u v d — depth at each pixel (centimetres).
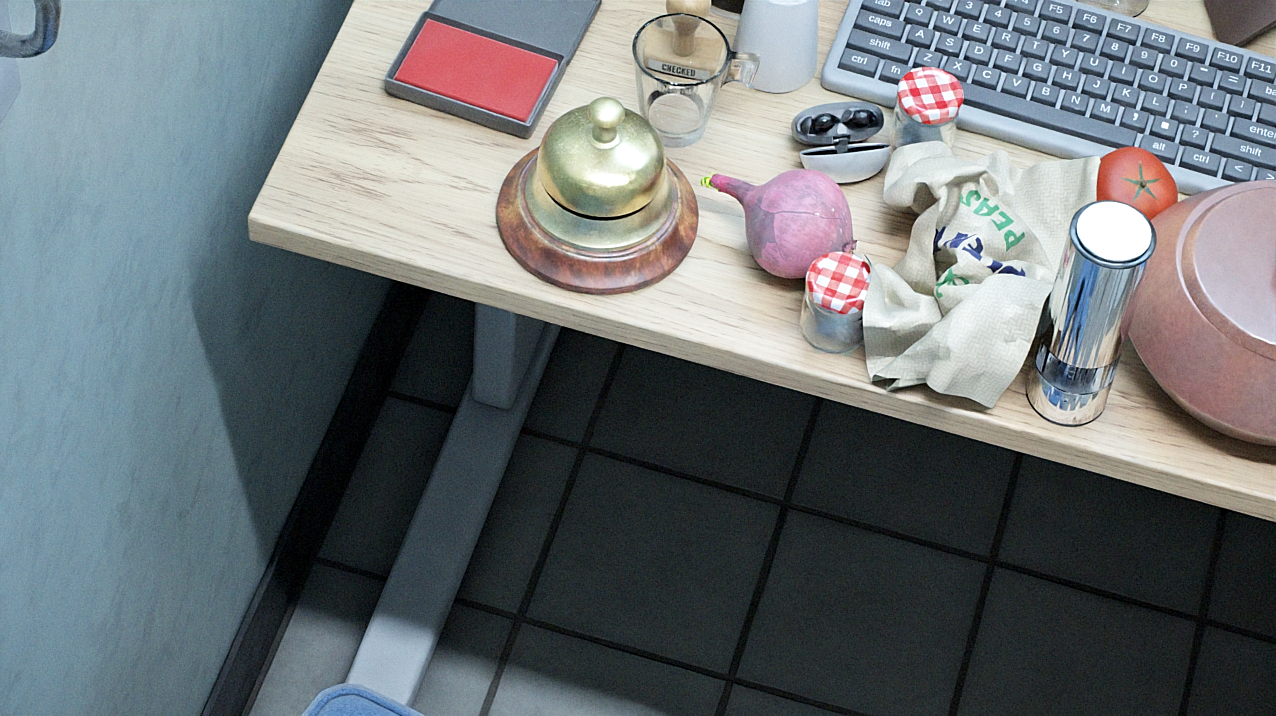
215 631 246.5
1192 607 274.4
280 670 263.7
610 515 276.2
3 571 187.7
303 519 264.2
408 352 286.0
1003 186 201.5
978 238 192.2
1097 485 282.1
